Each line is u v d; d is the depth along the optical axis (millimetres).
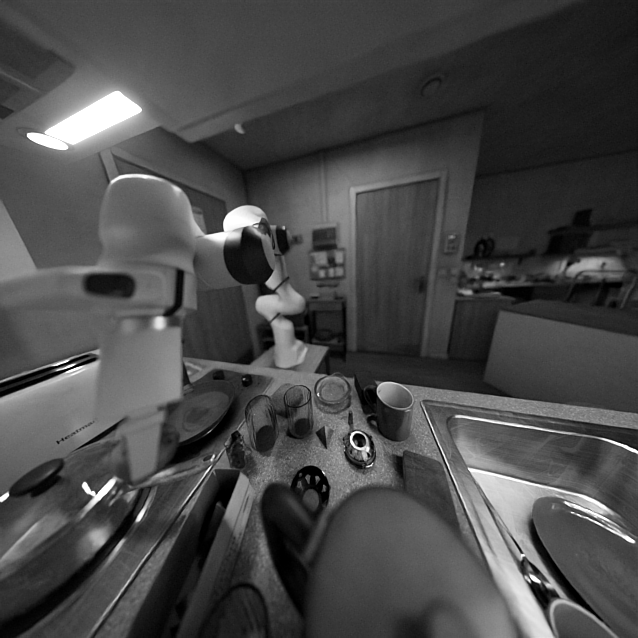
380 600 88
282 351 849
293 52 113
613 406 1013
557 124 1644
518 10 101
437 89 1187
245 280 272
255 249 251
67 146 331
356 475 309
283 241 606
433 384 1649
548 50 1010
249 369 649
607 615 240
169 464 344
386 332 2137
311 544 110
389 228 1813
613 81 1239
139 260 170
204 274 260
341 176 1796
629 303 1950
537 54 1027
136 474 146
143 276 163
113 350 144
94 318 909
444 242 1713
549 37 947
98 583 216
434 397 463
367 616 84
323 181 1836
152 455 153
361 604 87
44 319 765
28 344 729
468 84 1182
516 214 2688
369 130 1543
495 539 229
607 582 265
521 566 281
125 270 152
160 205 192
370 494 130
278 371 625
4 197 679
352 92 1178
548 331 1210
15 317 701
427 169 1592
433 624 73
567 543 302
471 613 84
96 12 89
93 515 227
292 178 1932
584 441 346
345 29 103
